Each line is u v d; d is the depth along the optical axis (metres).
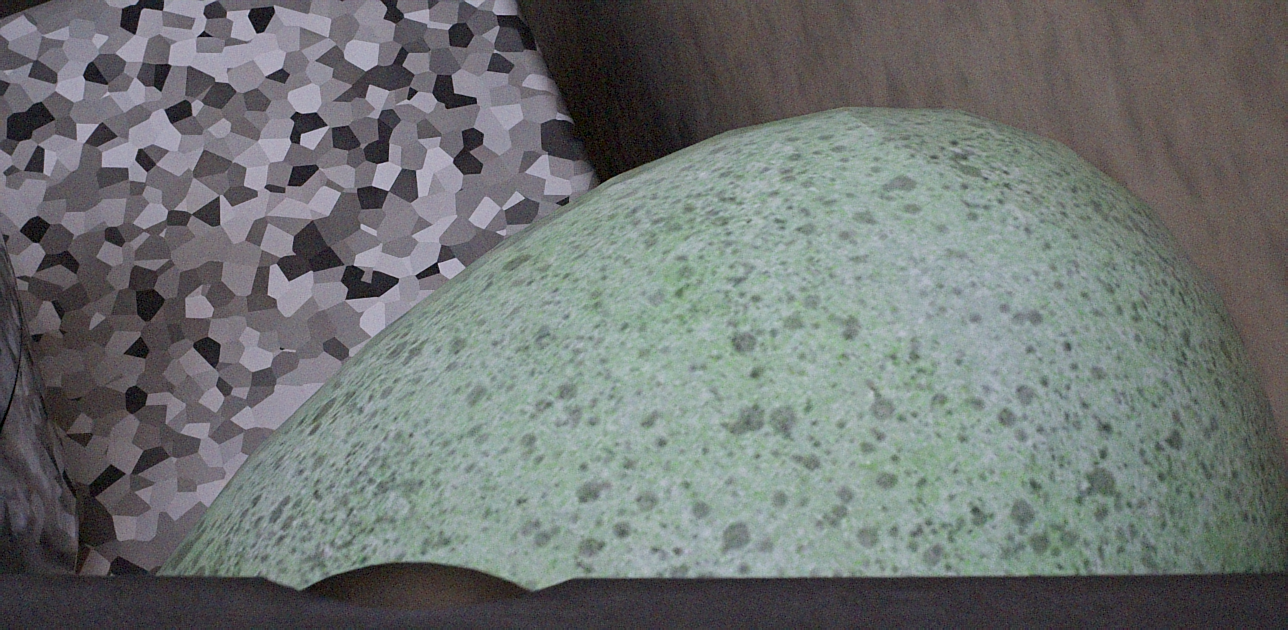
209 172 0.541
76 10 0.555
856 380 0.137
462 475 0.139
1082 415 0.138
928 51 0.419
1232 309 0.347
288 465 0.148
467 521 0.138
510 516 0.137
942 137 0.148
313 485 0.145
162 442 0.519
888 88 0.442
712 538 0.134
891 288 0.139
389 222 0.537
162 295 0.531
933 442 0.136
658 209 0.146
